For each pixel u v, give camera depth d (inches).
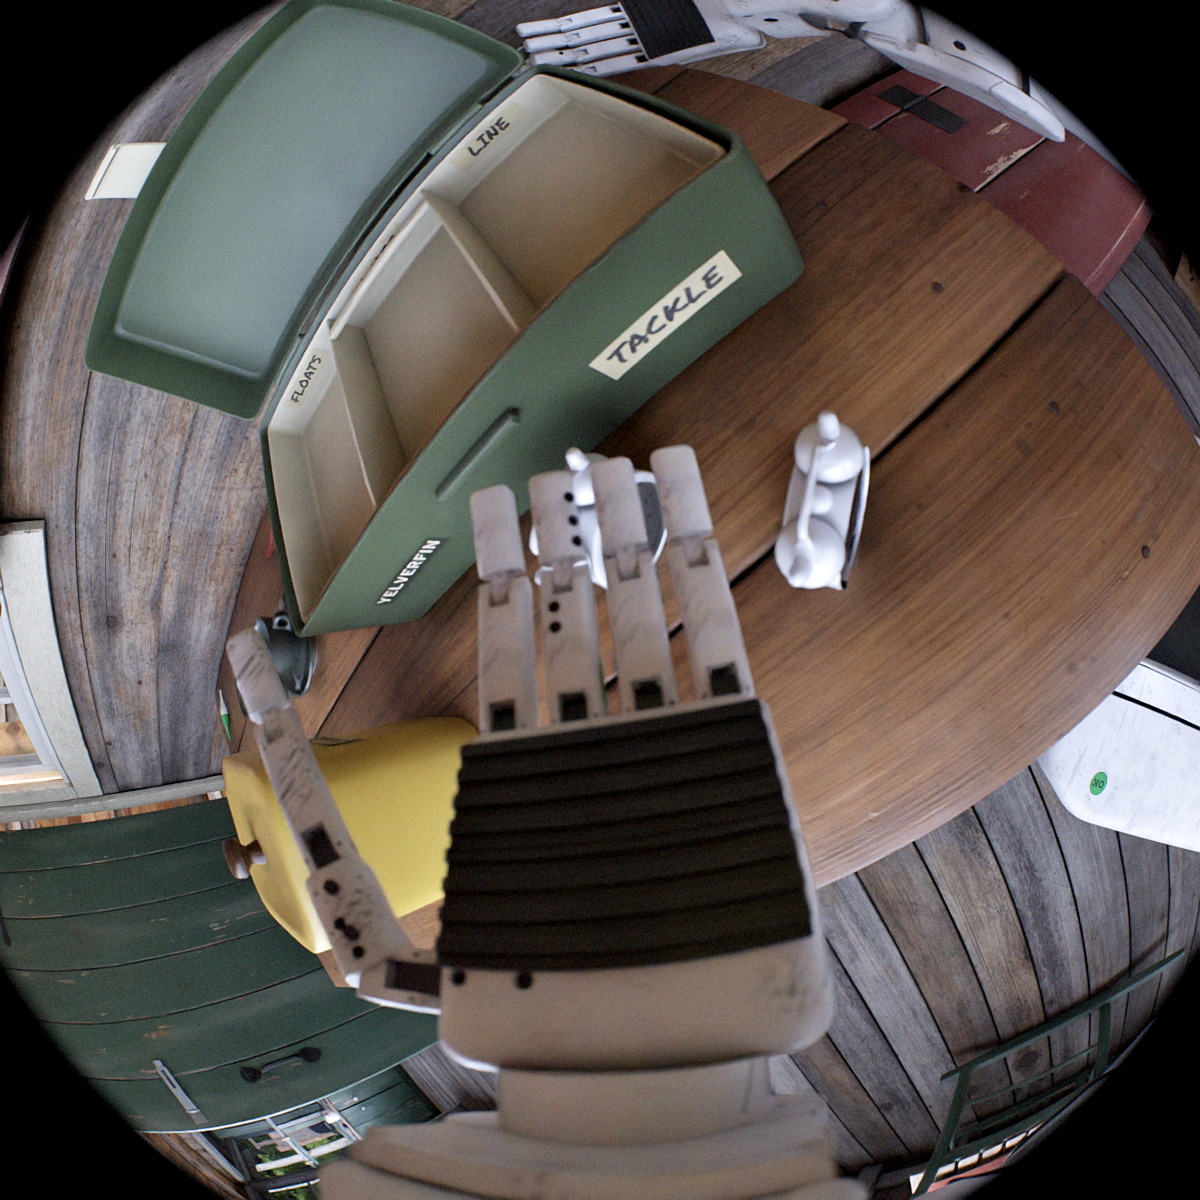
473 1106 75.63
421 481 9.16
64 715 21.51
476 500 6.46
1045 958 21.90
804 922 2.97
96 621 20.63
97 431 13.23
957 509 7.16
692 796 3.95
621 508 6.16
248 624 26.38
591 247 8.09
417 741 12.61
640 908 3.33
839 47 10.30
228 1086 18.39
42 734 20.41
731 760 4.10
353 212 10.77
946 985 27.75
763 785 3.85
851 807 8.48
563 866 3.78
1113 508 5.15
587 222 8.10
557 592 6.26
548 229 8.66
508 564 6.31
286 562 12.93
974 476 6.90
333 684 19.36
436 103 8.26
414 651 15.68
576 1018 2.86
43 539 13.16
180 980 25.49
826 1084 33.03
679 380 10.06
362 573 10.98
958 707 7.30
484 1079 69.37
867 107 13.20
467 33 5.47
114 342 9.61
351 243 10.39
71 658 20.27
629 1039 2.66
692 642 5.49
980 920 27.01
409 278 11.50
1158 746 11.04
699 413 9.88
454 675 14.59
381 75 6.63
